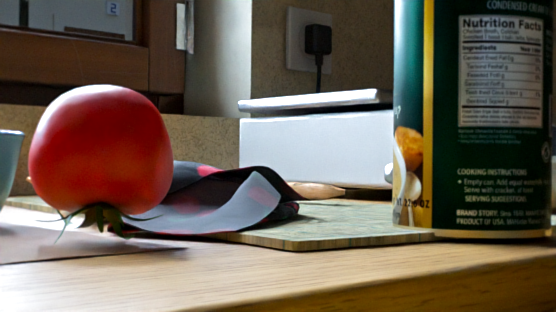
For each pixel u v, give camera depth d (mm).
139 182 325
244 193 397
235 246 337
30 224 437
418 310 259
